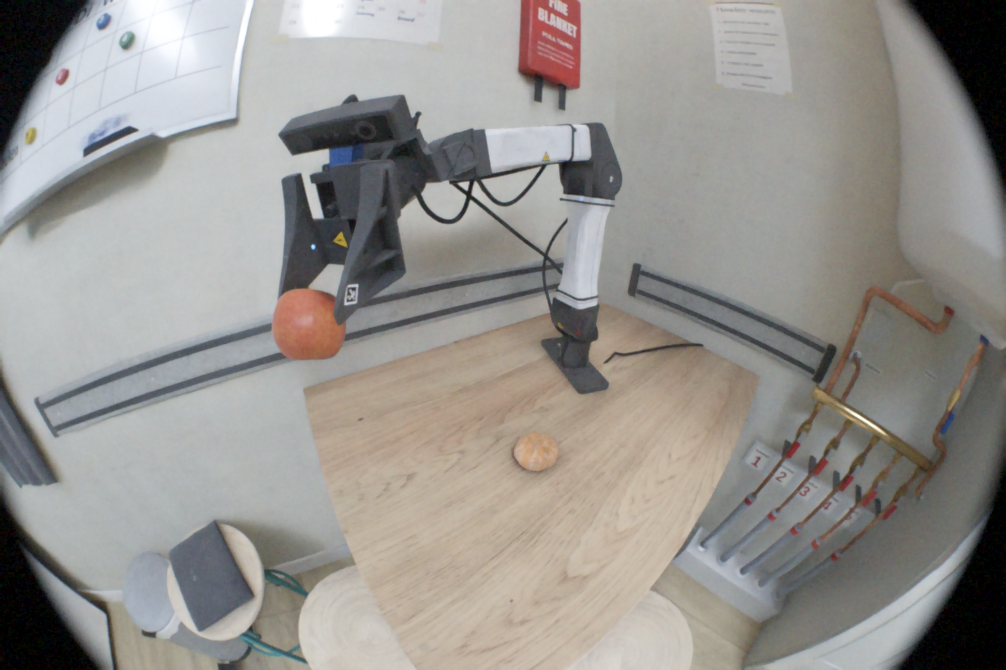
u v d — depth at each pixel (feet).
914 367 0.656
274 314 0.624
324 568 2.312
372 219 0.660
